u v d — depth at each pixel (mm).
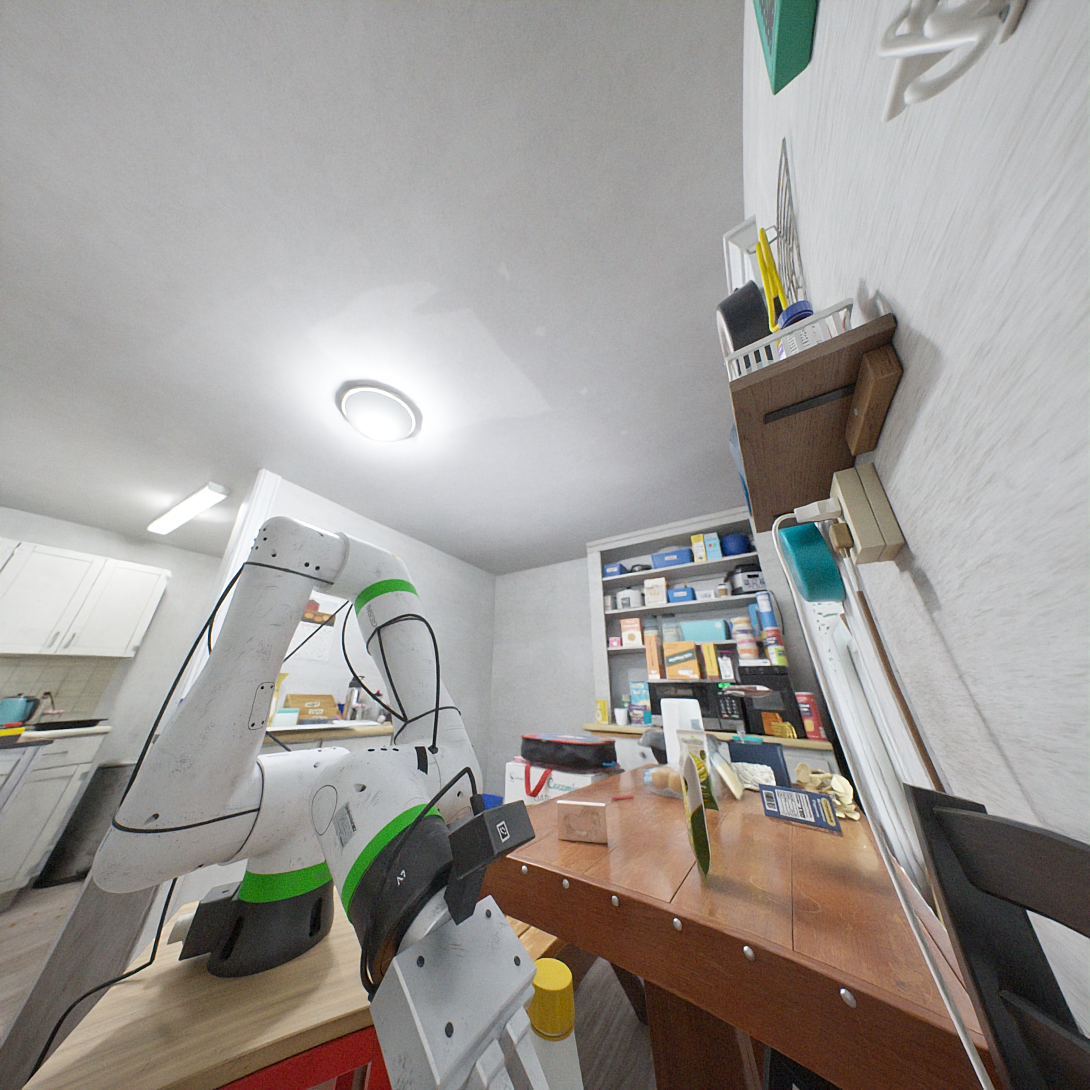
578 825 758
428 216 1174
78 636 2969
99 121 1089
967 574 353
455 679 3520
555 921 592
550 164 1075
